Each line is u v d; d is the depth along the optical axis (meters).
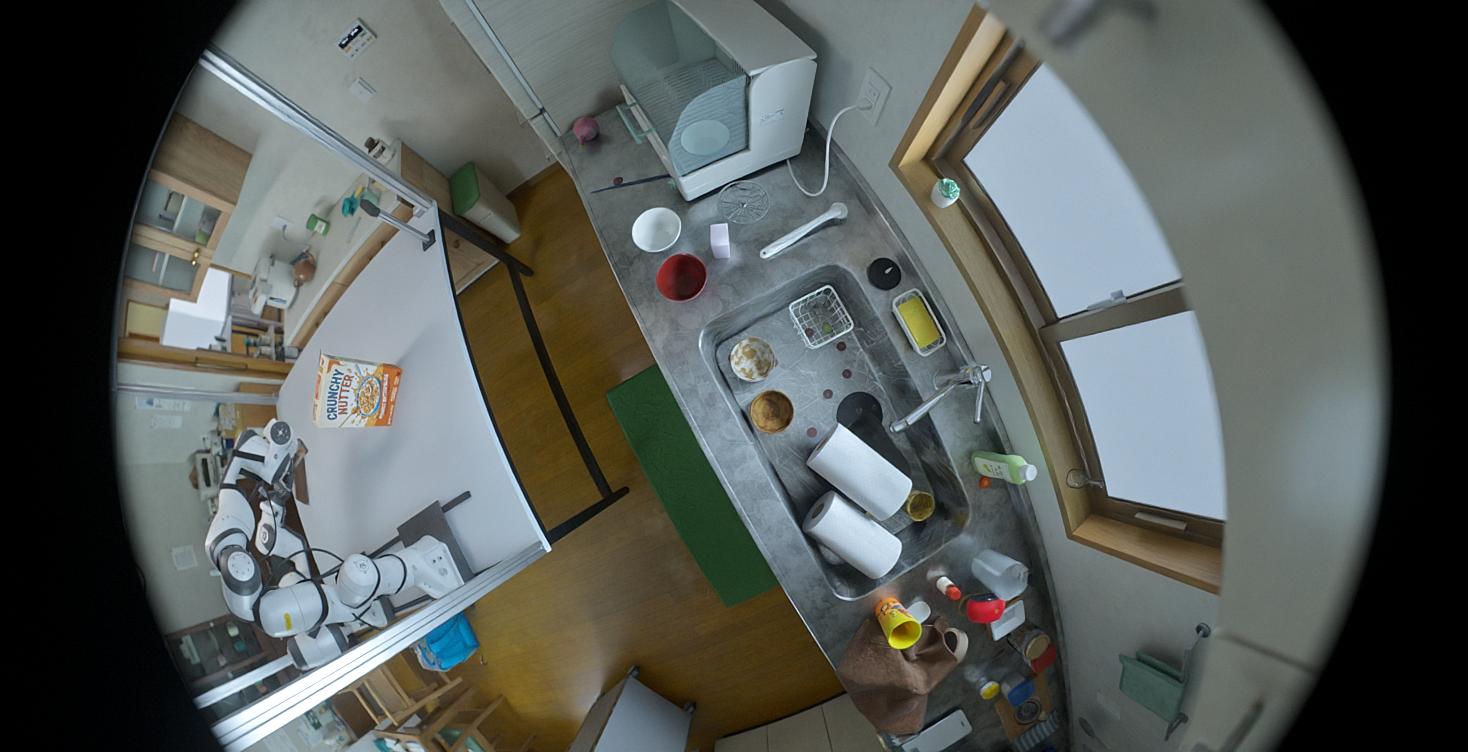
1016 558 0.784
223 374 0.710
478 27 0.427
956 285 0.700
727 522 1.623
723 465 0.806
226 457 0.836
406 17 0.477
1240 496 0.051
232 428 0.776
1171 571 0.307
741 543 1.616
